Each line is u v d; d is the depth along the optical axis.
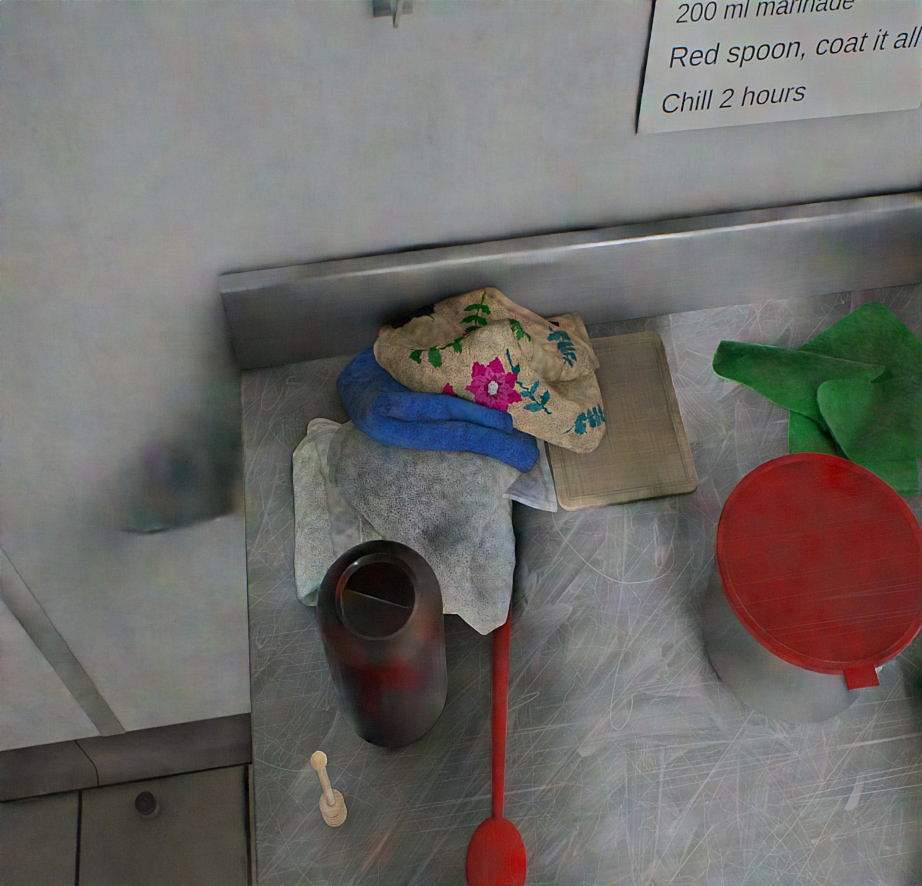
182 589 1.413
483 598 0.890
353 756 0.883
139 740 1.756
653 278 1.053
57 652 1.484
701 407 1.046
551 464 1.014
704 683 0.916
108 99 0.830
